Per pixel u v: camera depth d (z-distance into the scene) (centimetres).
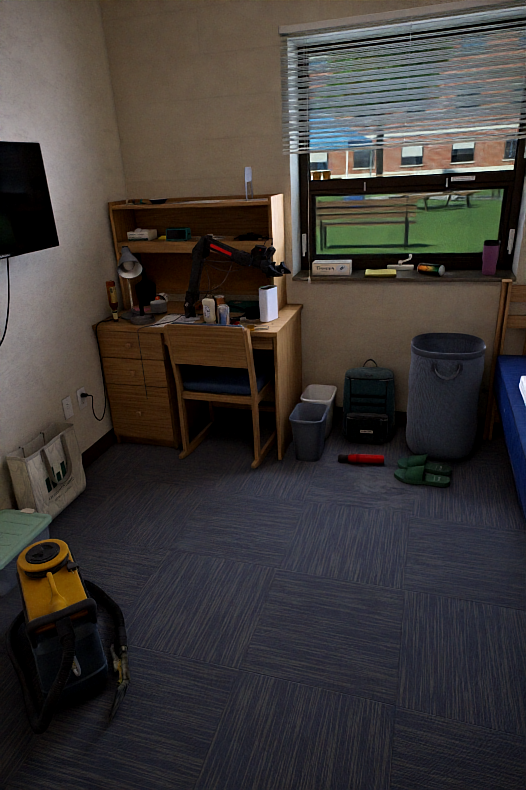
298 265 334.2
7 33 236.1
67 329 286.5
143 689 177.1
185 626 200.0
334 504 265.5
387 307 313.4
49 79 262.2
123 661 181.8
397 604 204.6
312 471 294.8
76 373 296.4
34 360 264.1
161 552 239.0
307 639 191.8
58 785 151.6
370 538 240.5
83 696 176.1
